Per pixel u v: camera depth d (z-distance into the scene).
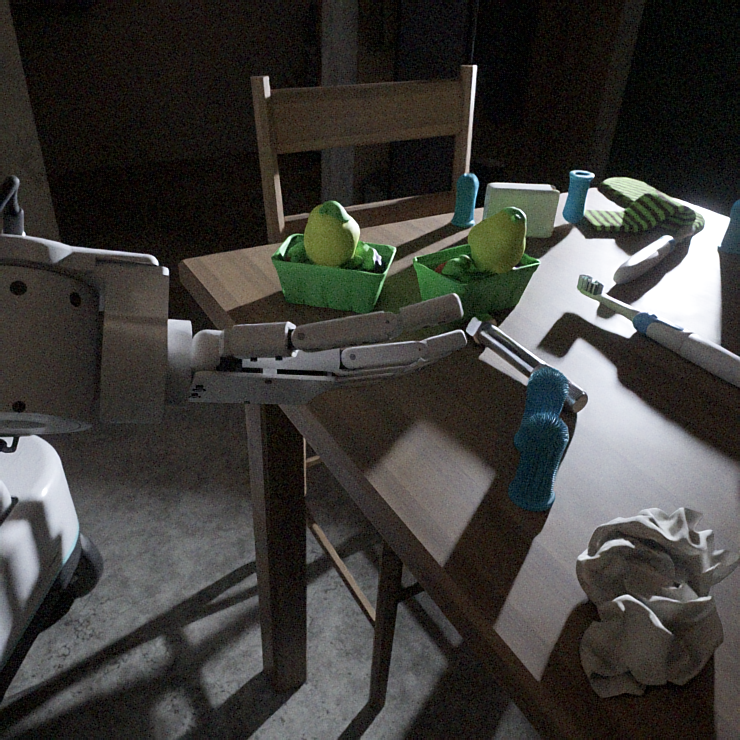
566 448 0.498
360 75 2.159
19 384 0.330
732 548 0.420
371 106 1.000
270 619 1.006
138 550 1.356
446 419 0.522
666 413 0.541
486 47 2.259
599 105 2.479
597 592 0.365
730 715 0.327
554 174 2.751
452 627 1.233
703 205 2.222
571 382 0.539
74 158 3.400
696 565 0.394
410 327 0.325
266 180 0.961
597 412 0.538
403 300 0.692
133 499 1.476
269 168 0.953
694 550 0.385
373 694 1.075
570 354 0.614
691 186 2.242
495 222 0.606
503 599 0.380
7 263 0.341
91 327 0.371
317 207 0.606
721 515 0.445
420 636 1.215
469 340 0.624
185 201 3.124
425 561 0.406
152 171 3.491
